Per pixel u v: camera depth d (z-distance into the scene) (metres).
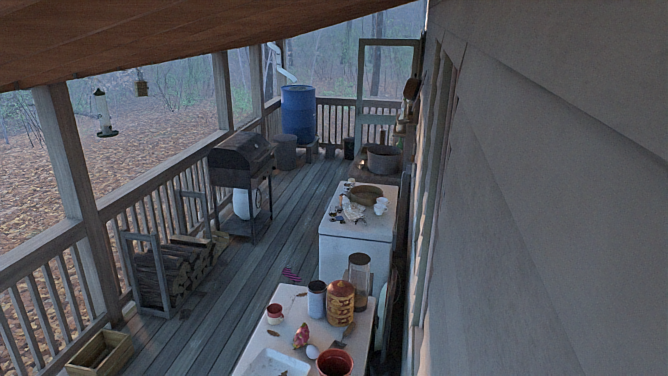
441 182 1.729
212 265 3.772
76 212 2.745
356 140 5.789
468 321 0.529
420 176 2.719
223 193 5.000
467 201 0.622
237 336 3.094
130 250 3.083
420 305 2.044
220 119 4.835
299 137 6.534
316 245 4.312
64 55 1.584
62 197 2.719
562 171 0.273
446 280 0.795
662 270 0.161
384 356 2.596
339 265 3.045
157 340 3.050
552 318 0.272
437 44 2.354
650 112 0.169
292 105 6.333
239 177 4.020
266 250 4.221
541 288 0.298
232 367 2.825
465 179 0.673
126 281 3.345
